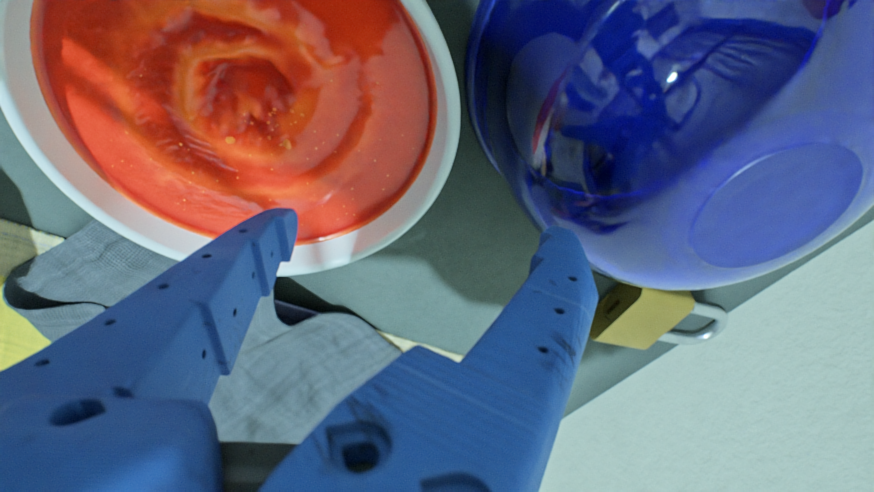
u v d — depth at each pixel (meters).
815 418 0.233
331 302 0.233
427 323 0.253
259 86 0.124
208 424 0.050
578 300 0.086
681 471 0.275
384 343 0.253
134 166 0.134
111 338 0.073
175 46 0.112
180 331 0.076
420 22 0.107
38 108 0.116
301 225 0.155
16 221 0.182
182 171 0.134
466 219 0.206
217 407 0.249
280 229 0.109
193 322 0.080
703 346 0.288
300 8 0.110
